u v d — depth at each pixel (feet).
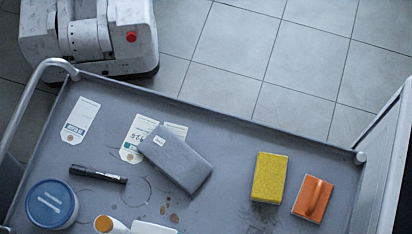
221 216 3.705
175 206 3.736
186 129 3.941
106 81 4.063
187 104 3.968
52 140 3.927
